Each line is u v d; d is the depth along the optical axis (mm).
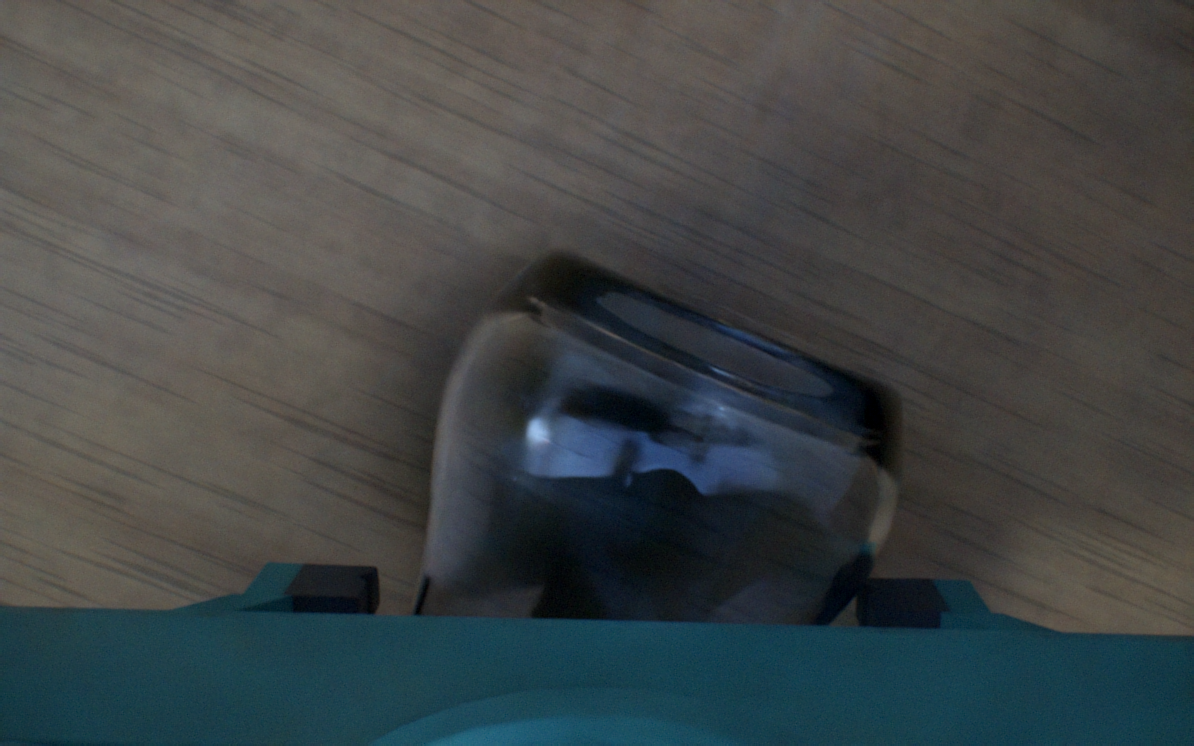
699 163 245
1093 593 262
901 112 248
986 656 165
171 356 237
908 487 256
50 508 237
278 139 235
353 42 235
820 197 248
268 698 150
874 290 251
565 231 243
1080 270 256
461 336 243
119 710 147
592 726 112
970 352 254
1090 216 255
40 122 230
